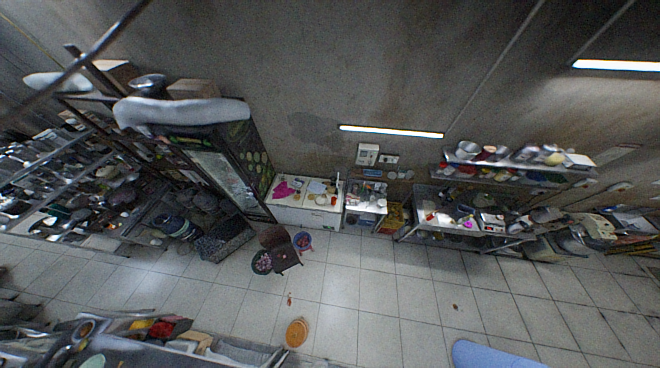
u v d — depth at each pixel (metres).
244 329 2.118
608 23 0.941
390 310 2.231
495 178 1.859
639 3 0.878
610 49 1.028
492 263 2.582
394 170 2.143
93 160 2.195
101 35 1.403
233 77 1.524
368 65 1.289
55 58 1.637
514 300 2.294
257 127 1.966
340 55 1.264
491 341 2.041
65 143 1.946
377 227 2.888
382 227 2.655
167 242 2.800
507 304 2.266
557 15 0.951
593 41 1.012
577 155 1.581
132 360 1.346
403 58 1.220
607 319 2.165
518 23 0.998
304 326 1.887
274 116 1.804
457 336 2.070
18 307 2.119
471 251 2.692
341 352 1.988
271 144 2.165
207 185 2.723
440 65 1.221
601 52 1.044
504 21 1.000
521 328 2.114
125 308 2.255
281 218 2.699
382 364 1.926
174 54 1.438
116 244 2.545
